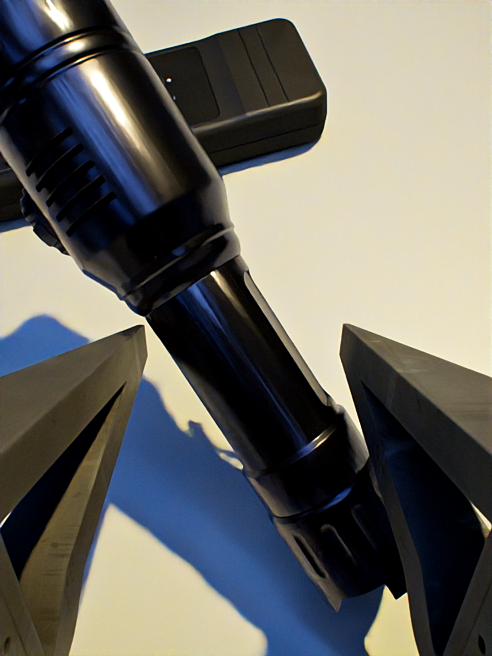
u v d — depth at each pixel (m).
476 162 0.233
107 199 0.119
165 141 0.118
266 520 0.173
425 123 0.247
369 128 0.249
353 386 0.137
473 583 0.081
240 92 0.232
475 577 0.081
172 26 0.299
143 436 0.190
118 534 0.175
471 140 0.239
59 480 0.113
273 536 0.170
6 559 0.078
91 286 0.222
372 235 0.221
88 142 0.114
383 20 0.283
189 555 0.170
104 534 0.176
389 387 0.111
